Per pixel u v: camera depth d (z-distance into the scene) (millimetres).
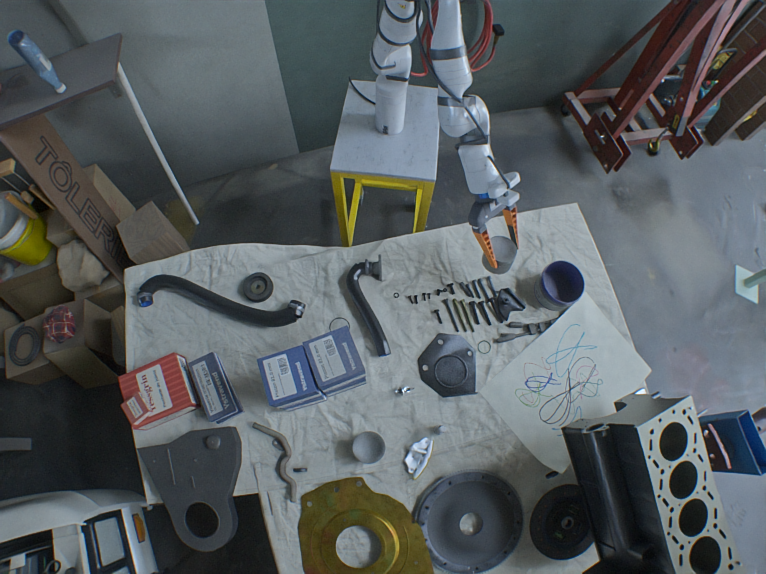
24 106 1098
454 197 2195
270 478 1002
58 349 1567
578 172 2284
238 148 2077
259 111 1888
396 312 1163
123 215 1977
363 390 1089
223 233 2097
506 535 949
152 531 1587
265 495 987
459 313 1157
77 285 1591
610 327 1158
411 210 2162
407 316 1159
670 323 1982
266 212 2142
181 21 1300
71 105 1418
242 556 1578
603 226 2166
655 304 2017
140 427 975
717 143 2412
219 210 2143
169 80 1531
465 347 1129
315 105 1969
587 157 2326
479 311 1169
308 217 2136
